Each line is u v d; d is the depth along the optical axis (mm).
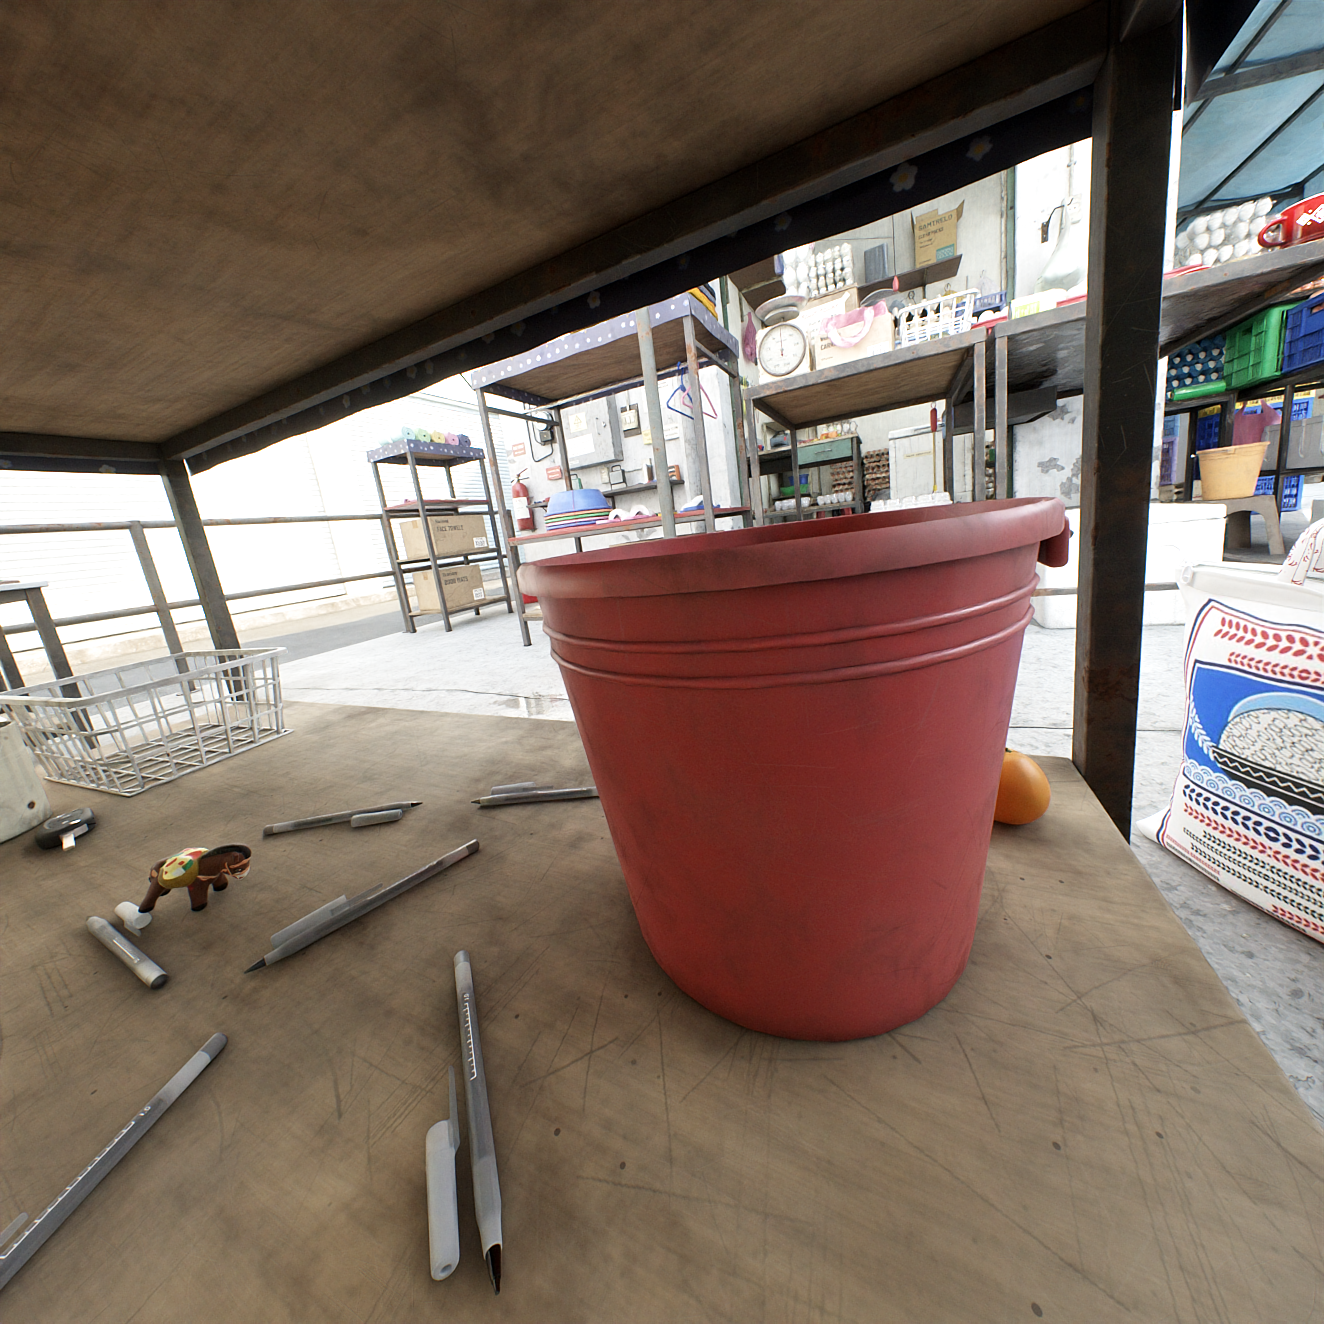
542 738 579
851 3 267
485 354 581
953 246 3983
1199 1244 142
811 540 137
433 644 2709
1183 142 4119
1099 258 309
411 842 400
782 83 311
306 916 316
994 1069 191
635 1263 153
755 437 1646
